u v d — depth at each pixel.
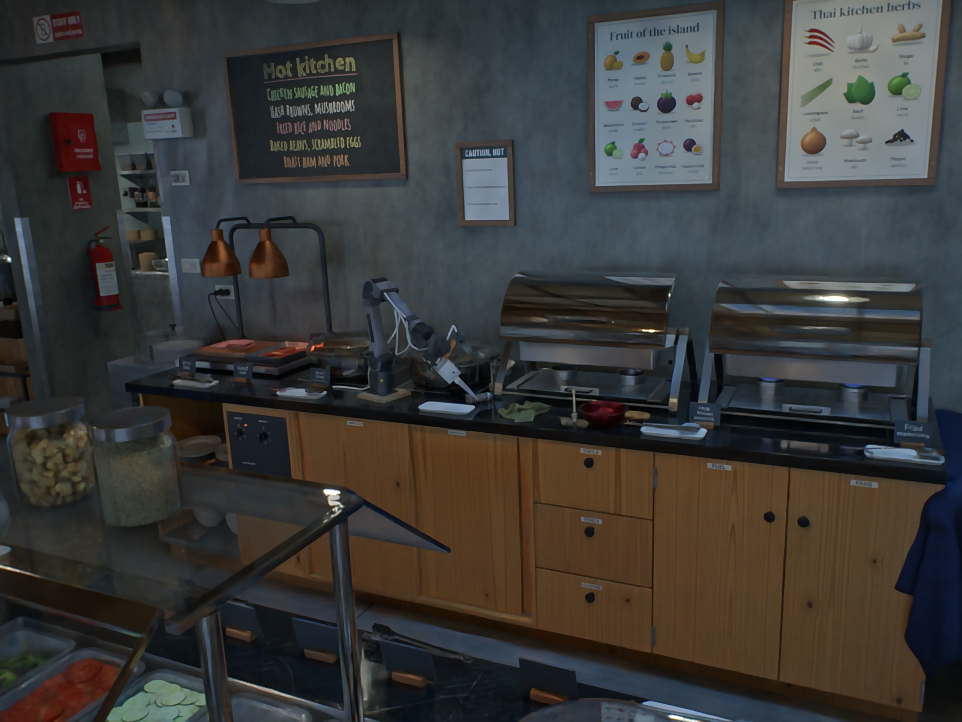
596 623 2.773
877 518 2.305
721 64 2.900
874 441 2.417
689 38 2.936
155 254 7.120
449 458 2.908
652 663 2.816
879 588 2.346
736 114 2.935
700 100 2.968
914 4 2.627
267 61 3.716
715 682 2.711
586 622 2.789
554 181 3.280
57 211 4.885
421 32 3.376
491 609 2.983
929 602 2.240
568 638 2.939
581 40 3.107
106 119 5.152
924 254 2.784
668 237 3.138
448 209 3.508
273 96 3.745
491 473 2.848
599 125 3.144
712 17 2.888
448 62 3.355
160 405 3.618
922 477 2.202
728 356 2.656
